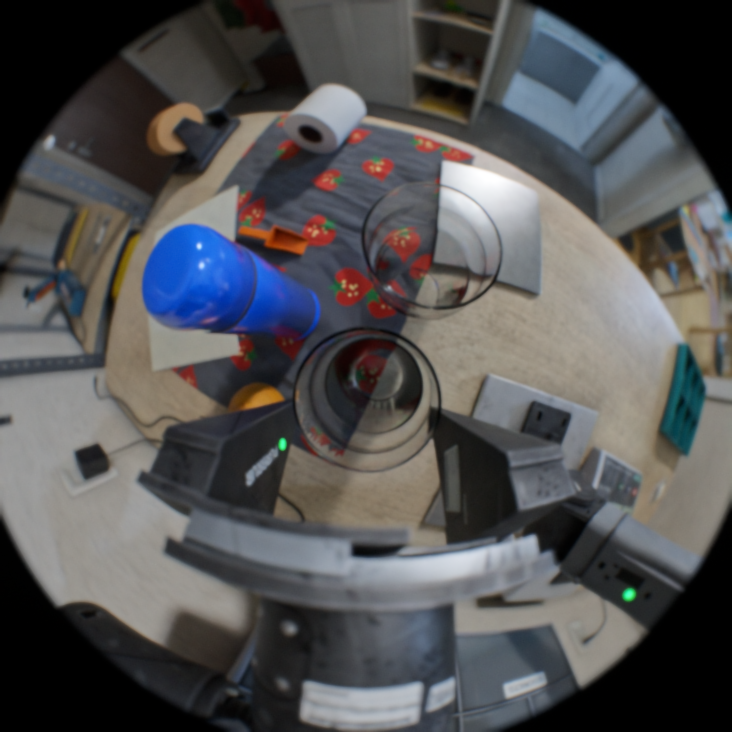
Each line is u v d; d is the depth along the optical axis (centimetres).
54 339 29.5
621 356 23.9
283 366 29.7
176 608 11.0
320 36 46.0
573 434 24.5
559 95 80.4
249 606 17.5
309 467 30.1
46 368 20.6
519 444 6.9
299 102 115.2
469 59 52.2
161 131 16.8
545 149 96.6
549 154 96.6
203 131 24.0
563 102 81.7
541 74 66.8
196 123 21.3
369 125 26.6
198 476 5.4
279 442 11.6
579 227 23.8
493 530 6.3
